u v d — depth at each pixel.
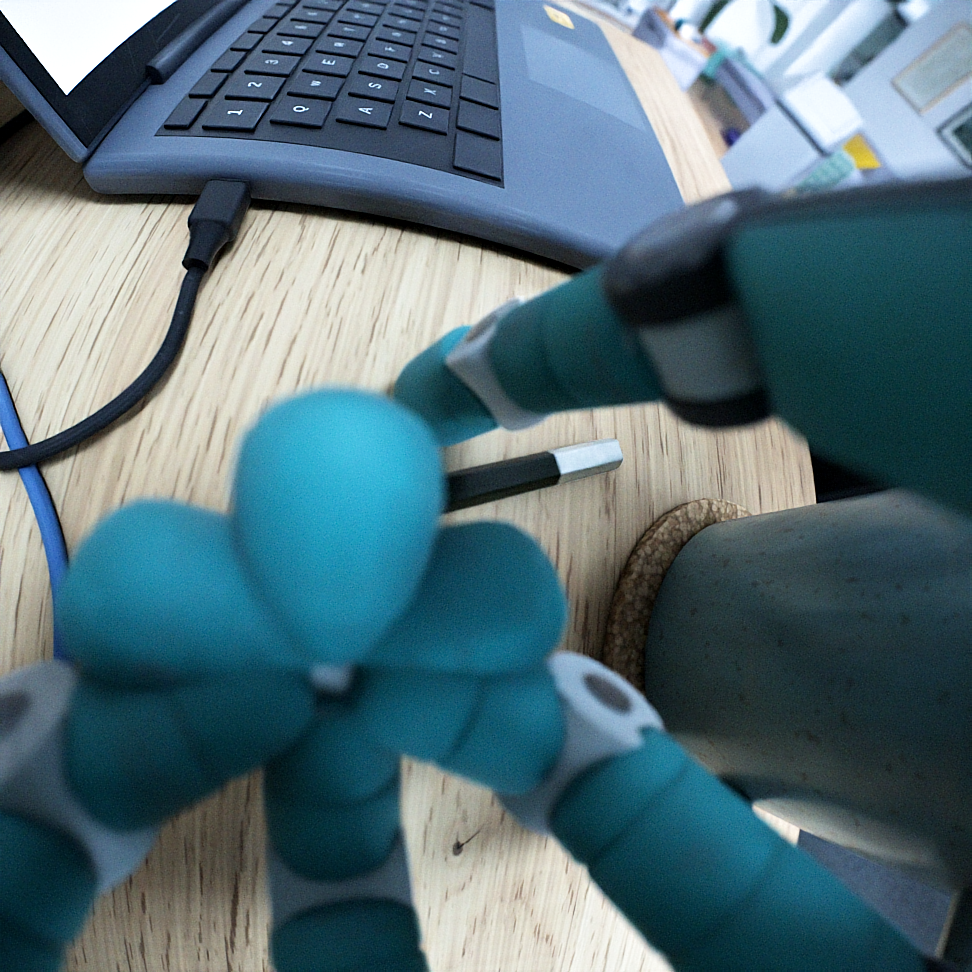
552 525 0.094
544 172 0.101
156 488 0.069
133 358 0.072
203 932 0.051
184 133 0.069
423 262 0.098
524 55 0.123
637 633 0.090
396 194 0.086
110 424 0.068
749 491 0.121
